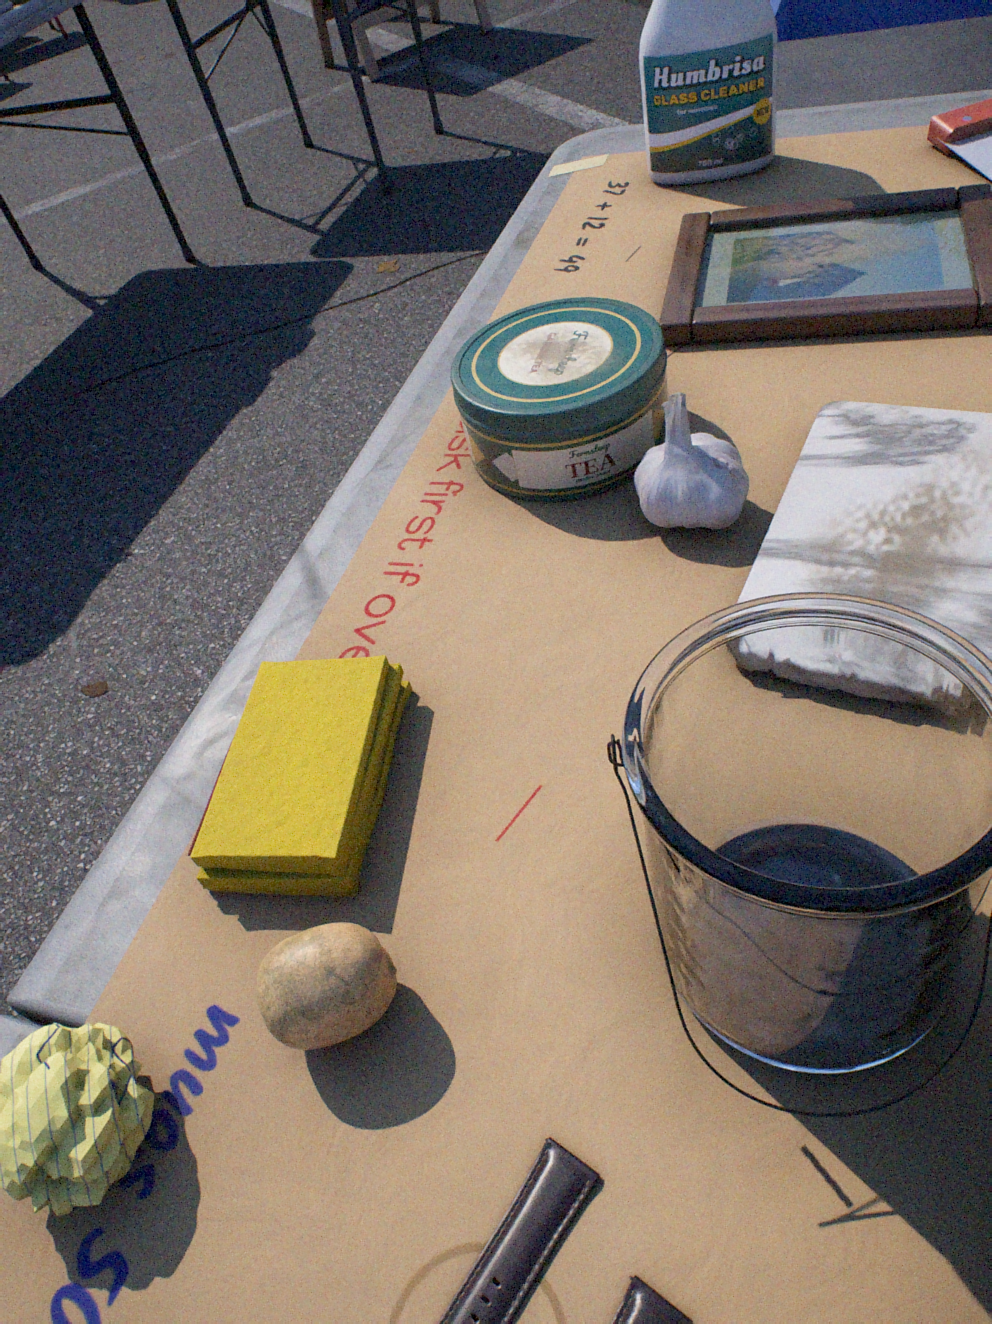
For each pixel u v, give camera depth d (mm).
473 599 501
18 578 1911
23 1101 309
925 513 452
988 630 398
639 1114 313
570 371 521
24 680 1689
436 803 416
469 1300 285
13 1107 314
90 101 2582
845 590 430
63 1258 320
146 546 1895
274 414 2146
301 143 3427
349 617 511
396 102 3525
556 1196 299
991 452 472
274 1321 295
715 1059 320
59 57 5363
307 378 2229
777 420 551
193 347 2468
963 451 476
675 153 773
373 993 329
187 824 437
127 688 1618
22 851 1419
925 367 556
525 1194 302
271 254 2783
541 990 349
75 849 1400
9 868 1399
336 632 505
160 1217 322
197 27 5149
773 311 600
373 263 2593
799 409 554
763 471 522
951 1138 290
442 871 392
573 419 499
